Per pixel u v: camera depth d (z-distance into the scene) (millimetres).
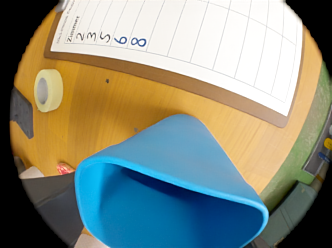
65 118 148
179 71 114
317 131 760
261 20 90
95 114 139
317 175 811
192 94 121
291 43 89
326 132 728
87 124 144
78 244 199
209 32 102
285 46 91
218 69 109
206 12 97
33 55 136
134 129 137
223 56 106
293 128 113
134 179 90
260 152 124
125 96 130
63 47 122
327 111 697
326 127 720
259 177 131
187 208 85
